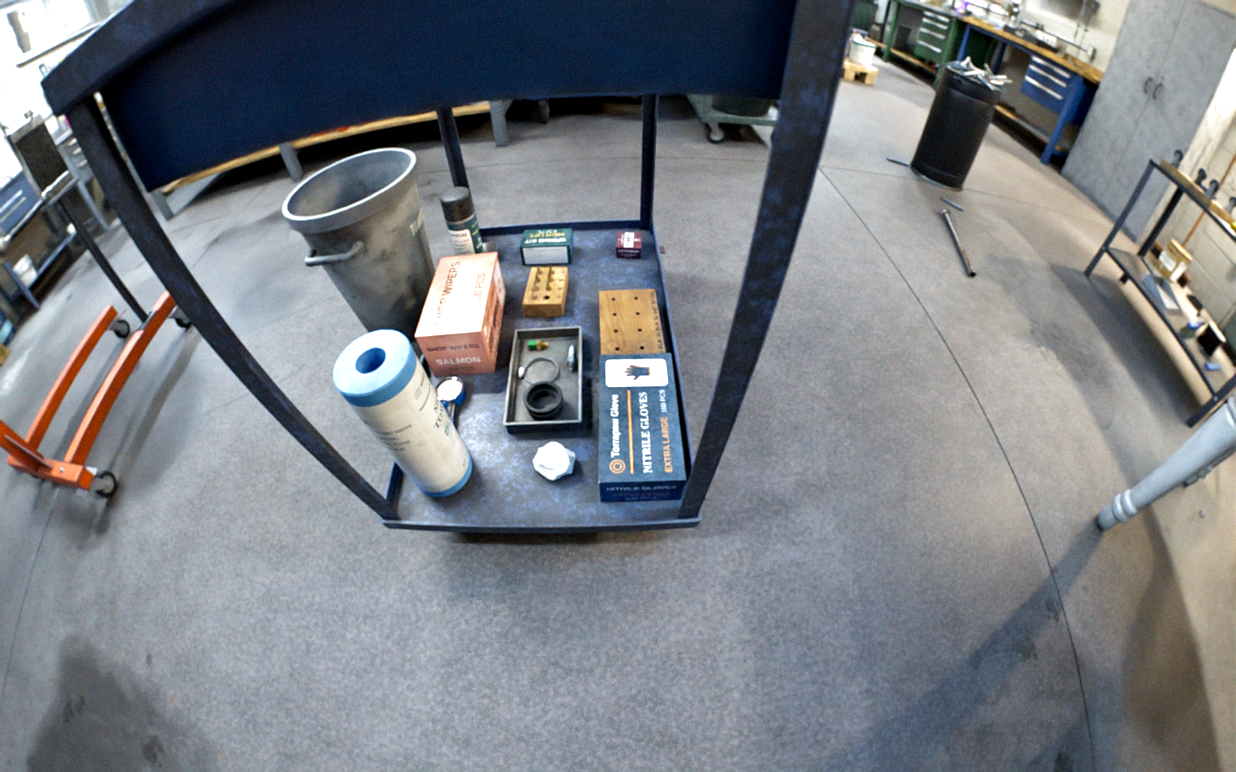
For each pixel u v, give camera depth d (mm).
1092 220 1787
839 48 163
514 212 1437
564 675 610
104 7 1358
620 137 1859
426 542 744
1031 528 707
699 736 546
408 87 199
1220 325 1209
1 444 457
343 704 548
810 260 1266
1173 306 984
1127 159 1585
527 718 564
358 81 191
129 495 740
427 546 740
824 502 788
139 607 573
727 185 1559
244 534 722
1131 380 962
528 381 799
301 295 1204
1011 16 2345
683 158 1710
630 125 1965
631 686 599
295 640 605
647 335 832
